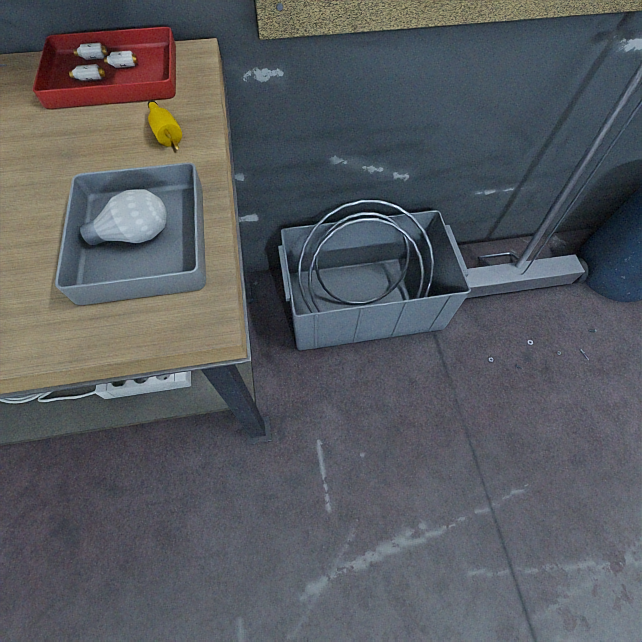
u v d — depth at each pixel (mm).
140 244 480
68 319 437
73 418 939
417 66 820
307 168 1011
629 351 1258
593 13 764
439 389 1192
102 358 417
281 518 1026
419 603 947
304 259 1311
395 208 1204
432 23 732
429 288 1234
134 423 941
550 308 1326
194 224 496
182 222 497
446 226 1176
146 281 421
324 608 940
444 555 994
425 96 885
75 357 417
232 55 742
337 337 1193
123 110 600
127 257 471
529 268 1286
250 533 1010
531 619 936
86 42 652
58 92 576
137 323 436
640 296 1310
